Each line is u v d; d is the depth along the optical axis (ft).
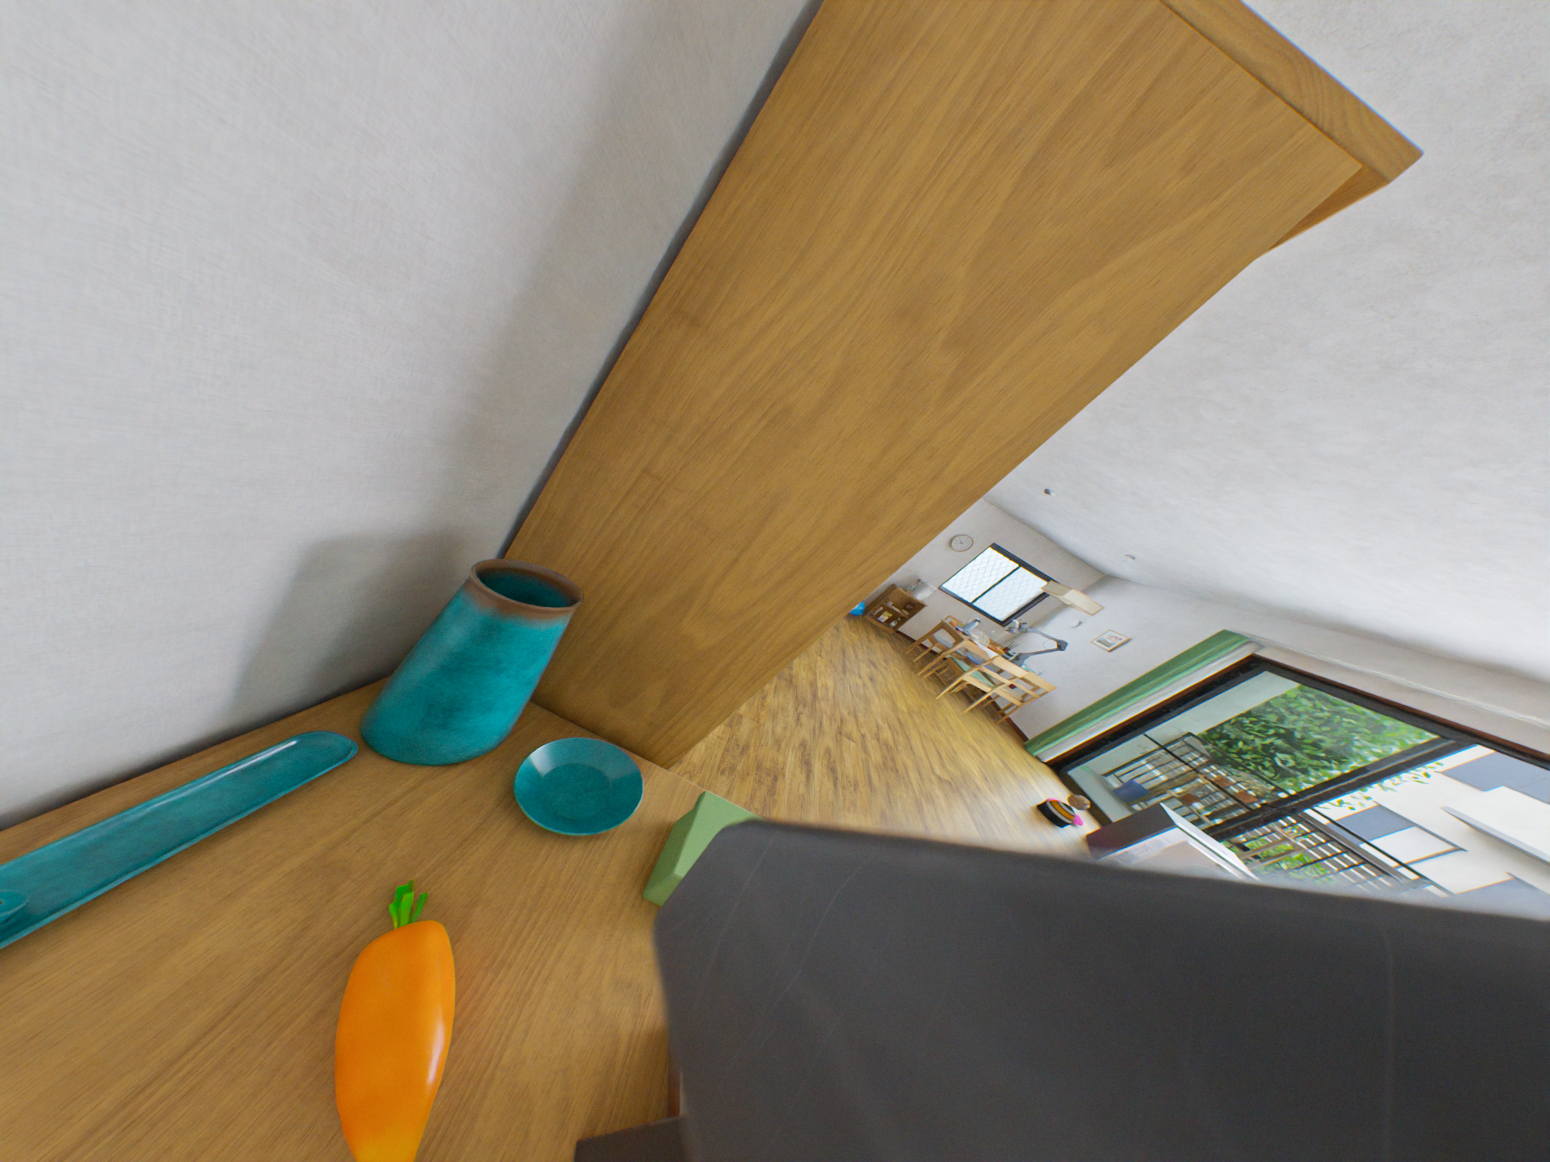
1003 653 15.218
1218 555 9.228
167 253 0.375
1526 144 2.208
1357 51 2.230
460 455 0.824
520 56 0.462
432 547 0.965
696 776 4.705
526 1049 0.706
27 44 0.272
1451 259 2.774
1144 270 0.757
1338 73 2.330
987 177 0.734
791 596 1.129
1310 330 3.696
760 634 1.194
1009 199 0.742
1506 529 4.485
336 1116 0.564
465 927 0.801
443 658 0.872
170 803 0.730
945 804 7.227
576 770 1.219
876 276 0.813
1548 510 4.024
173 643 0.650
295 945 0.674
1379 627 8.178
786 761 5.874
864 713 8.922
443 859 0.877
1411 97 2.270
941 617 19.074
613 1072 0.735
